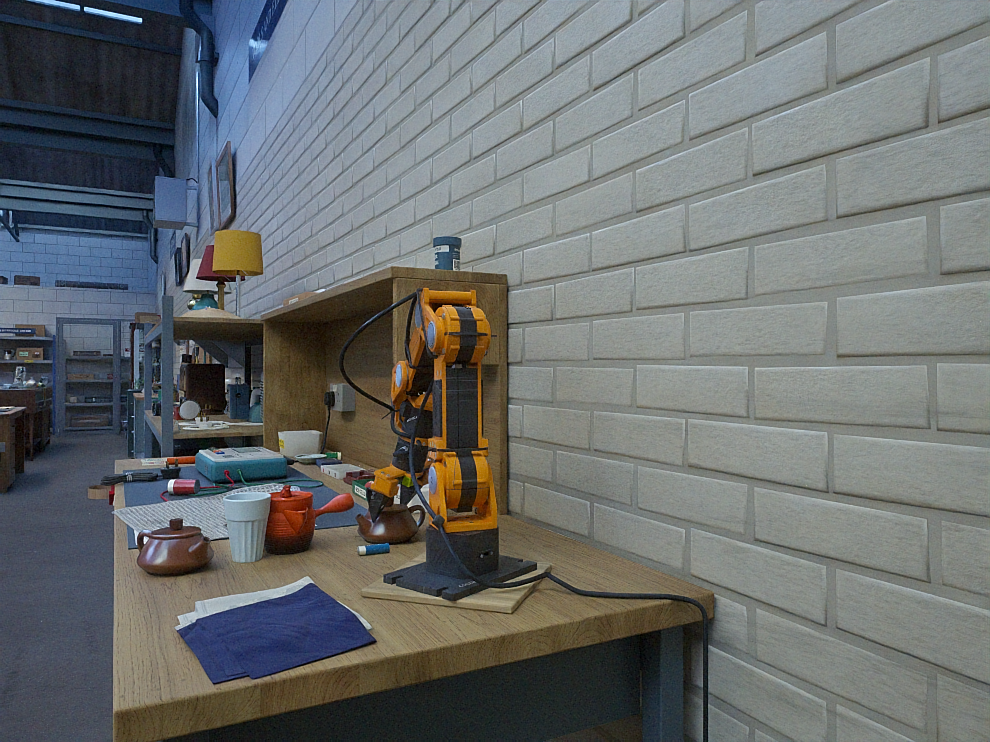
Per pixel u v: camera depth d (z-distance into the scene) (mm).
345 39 2463
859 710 760
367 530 1172
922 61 699
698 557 966
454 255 1434
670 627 898
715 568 939
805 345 819
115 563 1067
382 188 2122
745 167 898
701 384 962
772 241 862
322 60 2734
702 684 960
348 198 2427
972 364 660
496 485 1430
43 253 16506
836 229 785
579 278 1220
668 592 927
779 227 850
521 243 1391
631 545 1094
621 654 950
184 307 8188
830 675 789
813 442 807
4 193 12378
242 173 4446
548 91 1304
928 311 694
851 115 766
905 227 716
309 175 2909
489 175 1511
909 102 710
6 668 2833
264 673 675
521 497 1391
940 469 683
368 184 2236
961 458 666
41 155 12017
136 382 10114
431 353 1083
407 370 1140
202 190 6505
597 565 1054
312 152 2865
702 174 963
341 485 1781
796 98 830
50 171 12363
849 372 769
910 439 712
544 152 1315
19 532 5194
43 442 10349
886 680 732
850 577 766
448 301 1025
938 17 686
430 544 953
